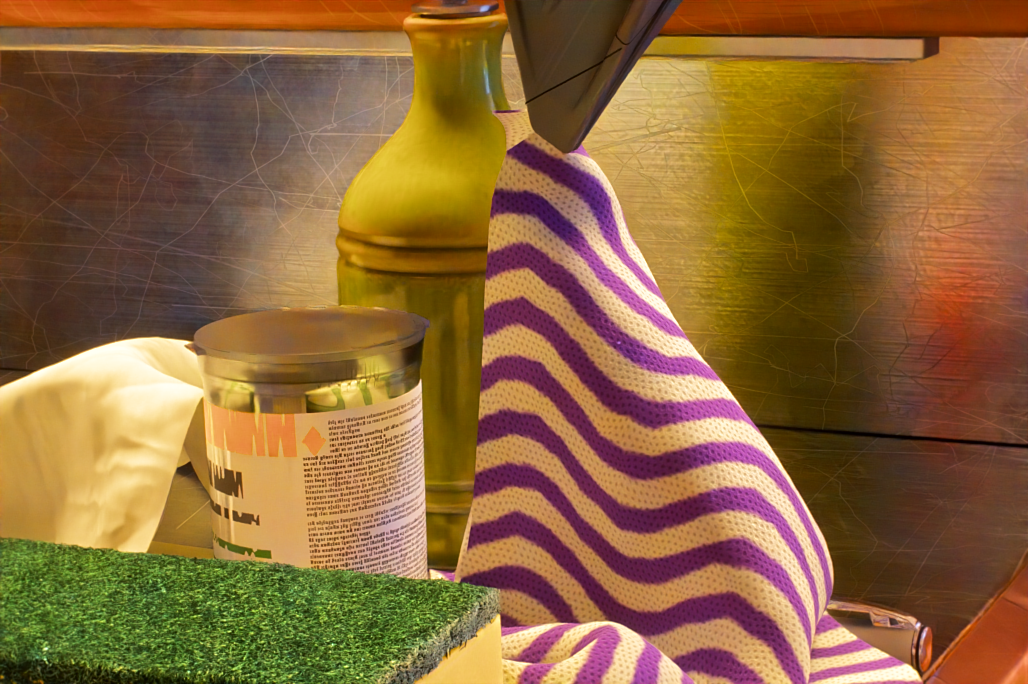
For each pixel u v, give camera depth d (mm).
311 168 1013
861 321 933
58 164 1062
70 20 953
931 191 913
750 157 938
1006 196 902
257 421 704
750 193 941
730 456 662
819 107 923
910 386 931
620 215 694
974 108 900
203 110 1028
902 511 844
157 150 1041
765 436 943
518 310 682
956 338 920
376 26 903
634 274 685
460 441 786
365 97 997
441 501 791
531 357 680
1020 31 810
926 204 914
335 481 706
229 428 710
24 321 1085
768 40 856
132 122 1043
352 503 708
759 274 946
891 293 926
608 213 688
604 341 670
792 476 889
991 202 905
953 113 904
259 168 1023
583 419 671
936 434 930
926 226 916
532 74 674
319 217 1017
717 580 654
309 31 926
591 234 685
